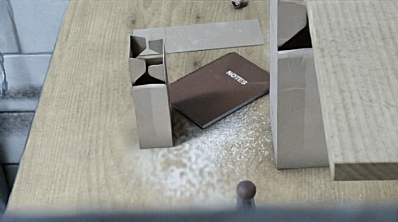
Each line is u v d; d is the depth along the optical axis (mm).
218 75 1664
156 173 1461
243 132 1535
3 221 87
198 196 1408
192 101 1601
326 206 86
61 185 1452
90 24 1872
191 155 1493
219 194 1408
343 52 755
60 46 1807
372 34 775
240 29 1814
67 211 88
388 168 640
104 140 1542
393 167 639
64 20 1892
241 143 1511
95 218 87
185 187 1427
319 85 736
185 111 1577
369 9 810
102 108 1621
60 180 1462
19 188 1453
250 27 1817
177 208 87
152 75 1411
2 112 2288
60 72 1728
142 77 1516
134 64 1400
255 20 1839
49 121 1599
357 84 715
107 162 1492
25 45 2137
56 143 1544
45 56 2157
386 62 738
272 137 1511
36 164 1501
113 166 1483
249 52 1743
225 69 1679
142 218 86
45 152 1526
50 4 2055
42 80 2207
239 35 1795
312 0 830
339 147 652
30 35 2116
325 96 705
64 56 1775
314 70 1314
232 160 1475
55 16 2077
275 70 1355
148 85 1425
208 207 87
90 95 1657
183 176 1450
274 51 1356
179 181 1440
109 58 1758
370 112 684
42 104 1643
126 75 1705
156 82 1523
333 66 738
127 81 1688
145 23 1861
